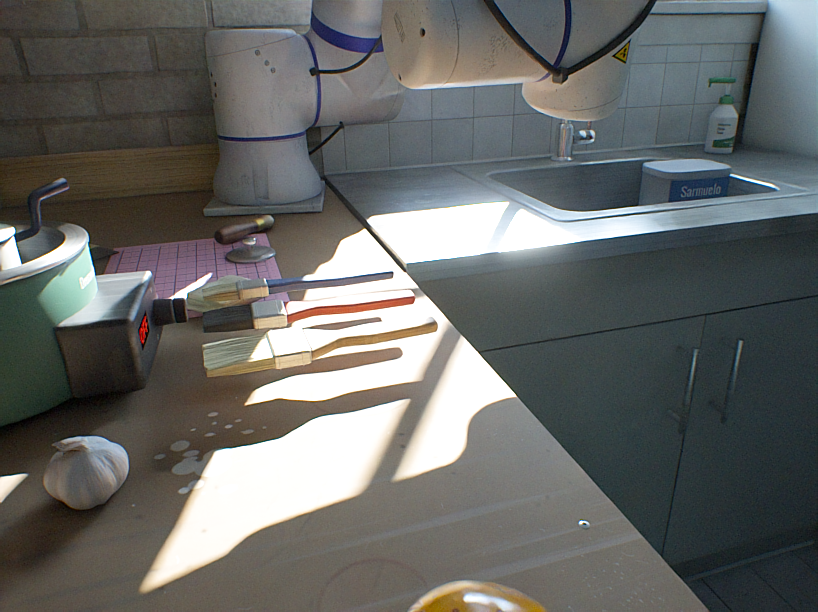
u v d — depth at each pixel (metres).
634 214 1.017
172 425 0.504
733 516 1.322
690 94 1.565
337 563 0.369
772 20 1.505
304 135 1.144
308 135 1.331
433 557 0.371
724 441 1.220
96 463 0.402
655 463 1.183
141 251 0.913
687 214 1.014
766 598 1.422
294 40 1.072
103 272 0.842
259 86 1.046
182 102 1.235
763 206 1.052
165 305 0.594
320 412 0.516
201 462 0.459
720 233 0.970
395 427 0.494
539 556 0.371
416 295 0.747
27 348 0.482
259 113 1.062
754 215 1.002
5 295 0.461
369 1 1.010
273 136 1.084
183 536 0.391
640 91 1.520
